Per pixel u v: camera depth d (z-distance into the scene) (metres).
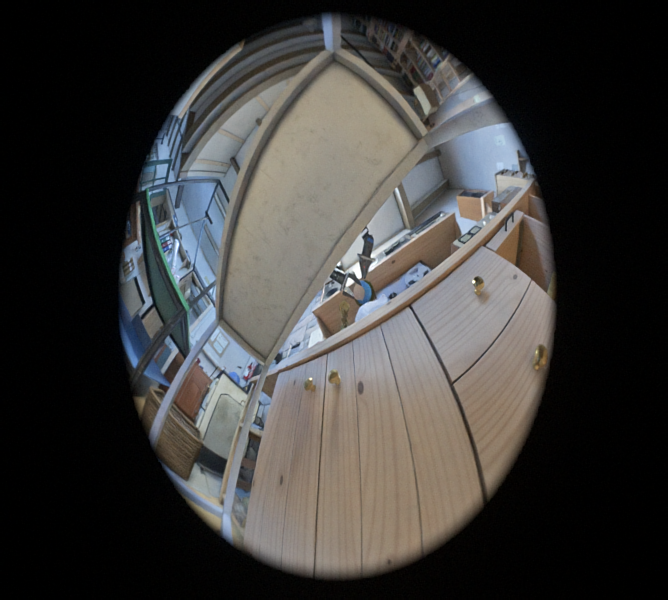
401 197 1.486
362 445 0.163
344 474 0.135
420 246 0.713
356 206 0.223
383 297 0.531
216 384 0.648
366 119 0.139
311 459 0.179
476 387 0.094
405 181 1.598
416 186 1.676
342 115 0.138
